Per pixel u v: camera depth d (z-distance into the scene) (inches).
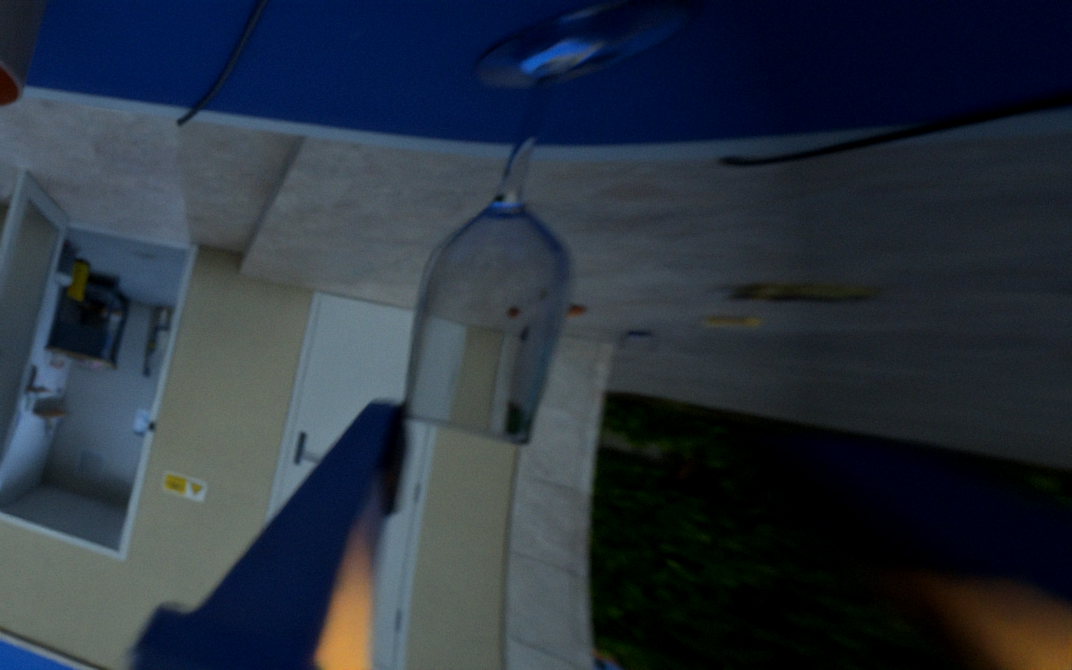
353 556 3.78
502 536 130.91
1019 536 3.87
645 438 228.41
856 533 3.89
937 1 13.31
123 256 190.81
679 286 94.13
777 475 4.36
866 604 224.85
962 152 62.03
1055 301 88.83
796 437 4.58
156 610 3.40
